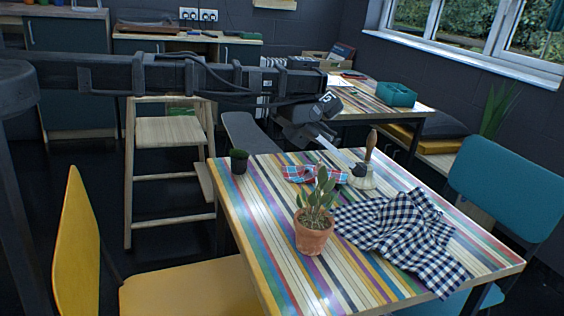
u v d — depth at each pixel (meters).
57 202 1.904
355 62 3.183
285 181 0.931
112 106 2.530
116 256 1.605
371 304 0.594
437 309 0.965
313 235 0.646
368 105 1.637
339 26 3.371
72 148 2.460
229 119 2.063
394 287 0.635
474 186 1.168
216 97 0.557
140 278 0.948
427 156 1.908
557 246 1.697
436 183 1.848
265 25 3.109
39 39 2.181
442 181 1.809
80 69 0.491
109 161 2.359
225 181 0.897
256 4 2.925
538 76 1.875
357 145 2.501
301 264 0.662
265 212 0.797
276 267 0.648
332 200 0.642
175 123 1.750
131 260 1.594
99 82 0.506
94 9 2.393
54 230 1.707
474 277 0.682
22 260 0.656
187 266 1.010
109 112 2.541
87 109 2.477
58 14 2.142
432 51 2.326
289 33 3.223
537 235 0.982
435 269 0.673
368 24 3.027
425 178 1.918
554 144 1.681
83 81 0.496
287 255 0.680
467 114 2.132
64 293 0.483
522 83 1.805
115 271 0.894
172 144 1.554
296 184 0.923
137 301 0.882
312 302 0.585
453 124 1.990
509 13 2.009
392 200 0.797
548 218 0.958
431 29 2.560
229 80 0.554
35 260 0.689
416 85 2.508
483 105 2.026
